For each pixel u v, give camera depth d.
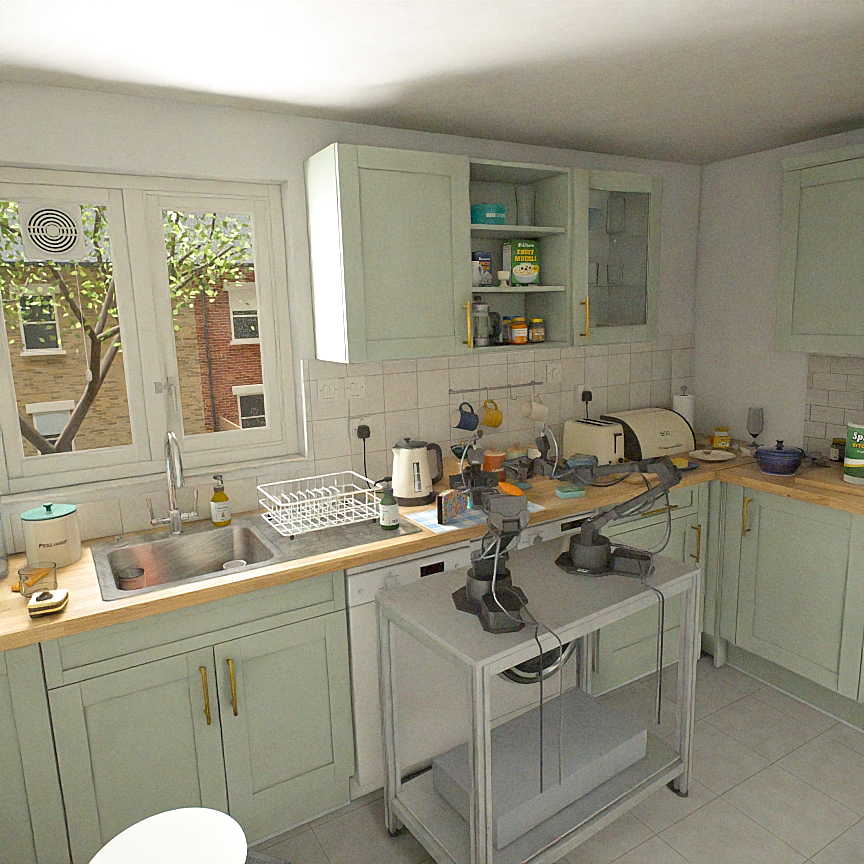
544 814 1.903
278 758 1.981
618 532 2.591
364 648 2.057
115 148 2.038
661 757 2.160
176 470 1.973
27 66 1.778
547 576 2.025
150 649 1.736
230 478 2.363
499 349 2.530
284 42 1.670
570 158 2.939
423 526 2.188
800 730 2.503
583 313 2.695
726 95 2.217
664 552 2.763
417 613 1.806
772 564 2.658
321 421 2.502
